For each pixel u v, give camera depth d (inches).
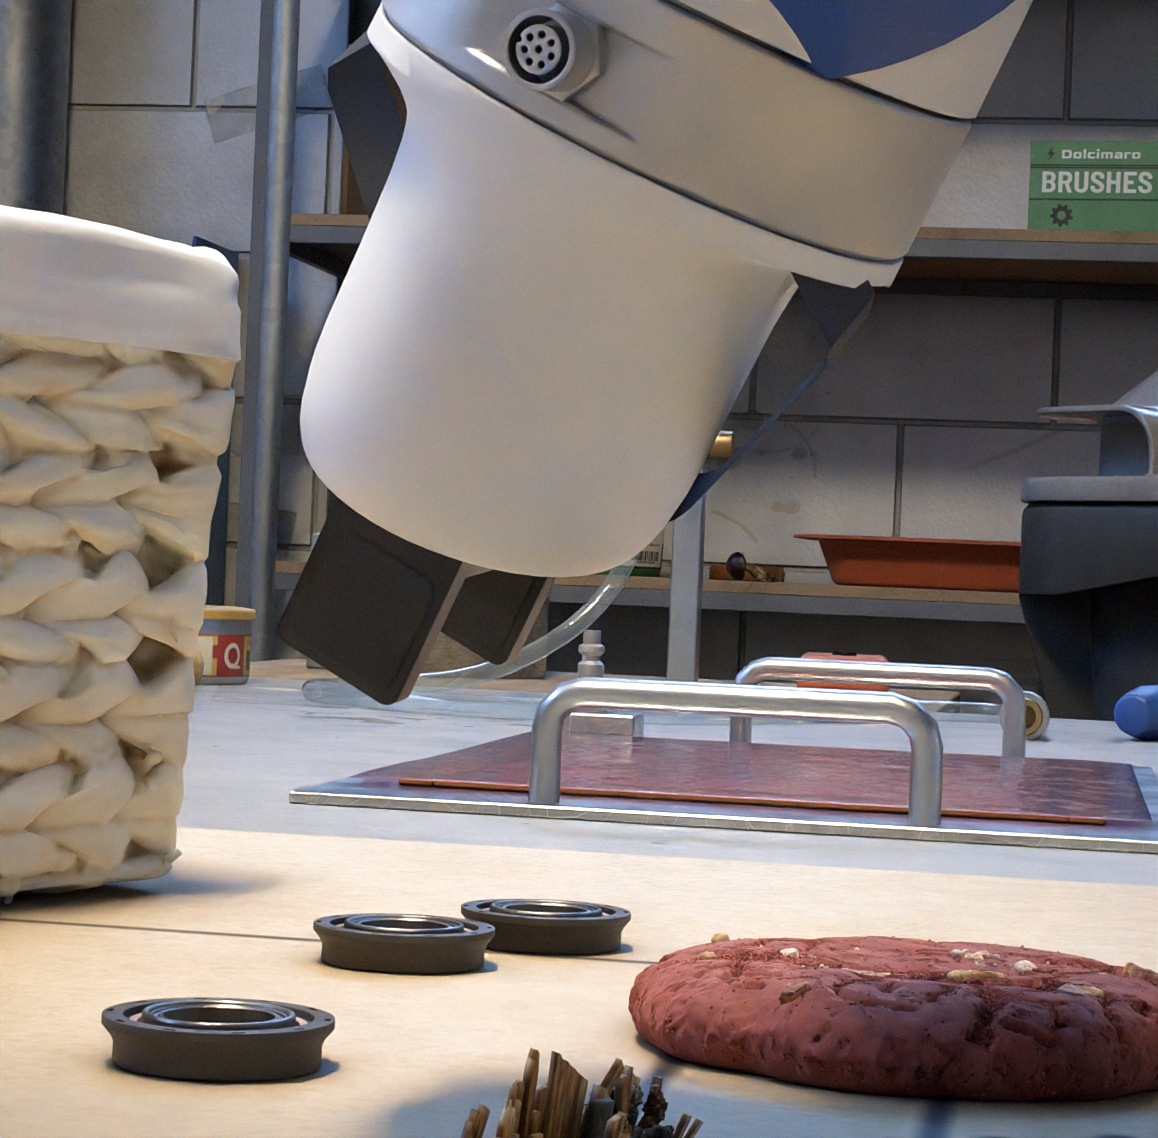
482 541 14.43
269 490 90.50
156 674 25.20
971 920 25.82
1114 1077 16.76
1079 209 134.96
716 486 151.77
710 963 18.09
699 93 13.48
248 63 156.50
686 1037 17.33
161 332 24.41
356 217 136.65
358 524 15.06
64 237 23.32
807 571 151.14
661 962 18.75
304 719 55.62
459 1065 17.05
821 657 79.98
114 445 24.22
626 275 13.94
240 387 156.38
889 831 34.47
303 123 155.92
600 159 13.60
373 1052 17.37
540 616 83.07
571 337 14.01
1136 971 18.61
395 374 14.15
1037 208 135.47
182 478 25.04
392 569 15.01
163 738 25.01
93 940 21.90
